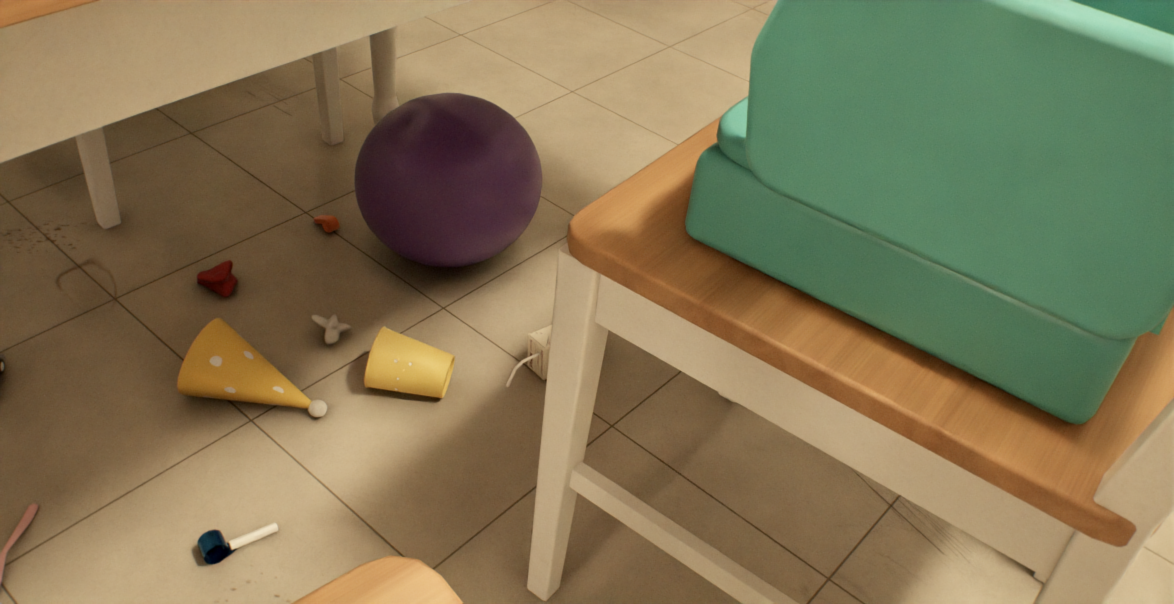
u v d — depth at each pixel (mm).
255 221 1501
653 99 1905
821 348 679
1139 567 1138
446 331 1347
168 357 1267
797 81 619
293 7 541
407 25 2062
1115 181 530
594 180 1669
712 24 2193
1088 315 573
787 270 708
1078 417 623
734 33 2166
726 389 747
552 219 1571
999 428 634
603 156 1731
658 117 1853
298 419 1204
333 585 506
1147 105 503
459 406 1242
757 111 646
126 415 1187
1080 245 558
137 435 1165
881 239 637
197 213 1505
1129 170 523
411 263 1455
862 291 677
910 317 664
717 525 1134
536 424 1229
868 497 1185
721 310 701
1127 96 507
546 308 1401
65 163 1577
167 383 1232
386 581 510
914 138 589
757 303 710
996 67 542
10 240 1418
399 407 1232
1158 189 519
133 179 1559
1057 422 642
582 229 763
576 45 2057
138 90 495
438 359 1222
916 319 662
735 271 738
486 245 1346
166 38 493
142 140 1646
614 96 1902
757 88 639
